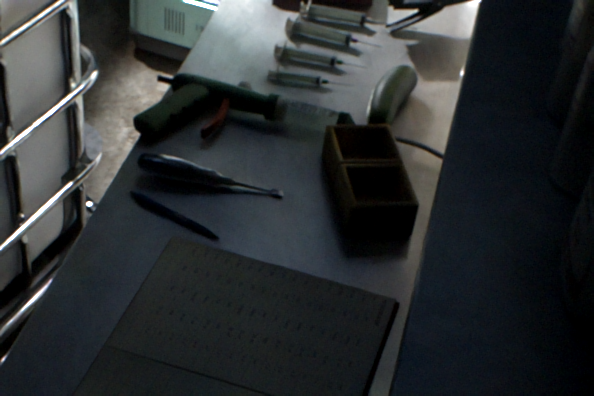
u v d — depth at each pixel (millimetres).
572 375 559
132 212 1257
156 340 1094
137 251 1209
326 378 1074
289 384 1065
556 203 664
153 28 3084
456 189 667
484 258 621
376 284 1201
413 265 1229
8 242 2067
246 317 1128
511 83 761
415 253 1244
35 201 2161
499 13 834
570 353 571
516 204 660
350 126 1331
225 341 1100
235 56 1523
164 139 1366
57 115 2107
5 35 1796
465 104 737
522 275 613
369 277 1208
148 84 3097
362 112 1446
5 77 1852
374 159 1360
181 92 1391
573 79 704
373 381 1094
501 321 584
